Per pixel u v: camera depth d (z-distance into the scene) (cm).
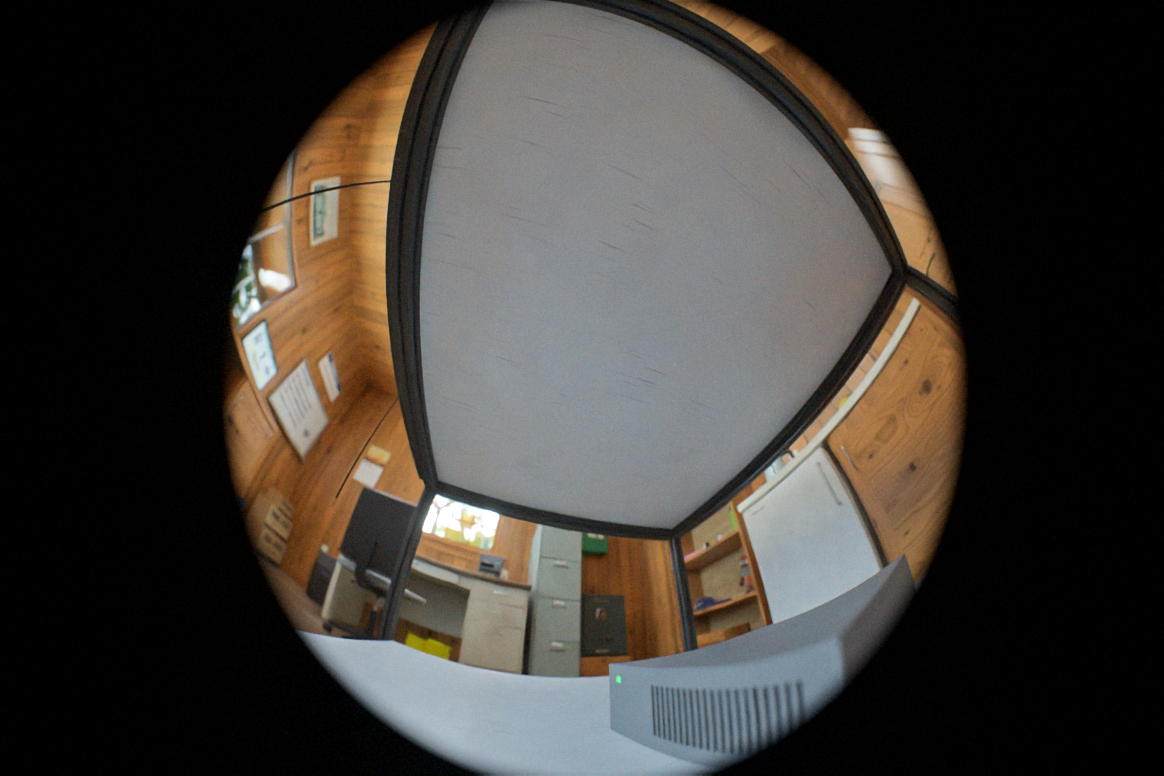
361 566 75.7
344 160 103.7
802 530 72.5
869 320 46.5
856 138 63.4
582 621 164.4
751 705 8.0
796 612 58.1
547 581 164.2
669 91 25.9
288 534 98.8
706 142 31.0
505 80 24.1
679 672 15.8
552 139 31.8
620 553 264.8
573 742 14.0
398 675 20.2
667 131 30.6
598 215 40.1
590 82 25.5
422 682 22.5
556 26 17.7
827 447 81.7
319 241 121.3
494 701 25.3
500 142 31.3
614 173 35.6
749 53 15.7
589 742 14.2
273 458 106.9
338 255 154.7
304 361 144.0
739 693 9.6
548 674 112.3
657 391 64.2
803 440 129.6
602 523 108.8
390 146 120.9
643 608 221.9
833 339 53.1
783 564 74.2
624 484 90.4
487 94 25.3
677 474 87.4
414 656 38.2
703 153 32.3
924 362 37.7
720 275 46.0
